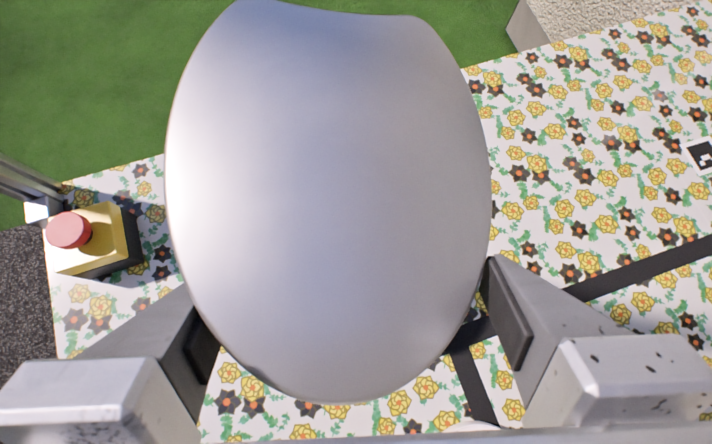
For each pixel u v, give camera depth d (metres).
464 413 0.409
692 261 0.467
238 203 0.084
